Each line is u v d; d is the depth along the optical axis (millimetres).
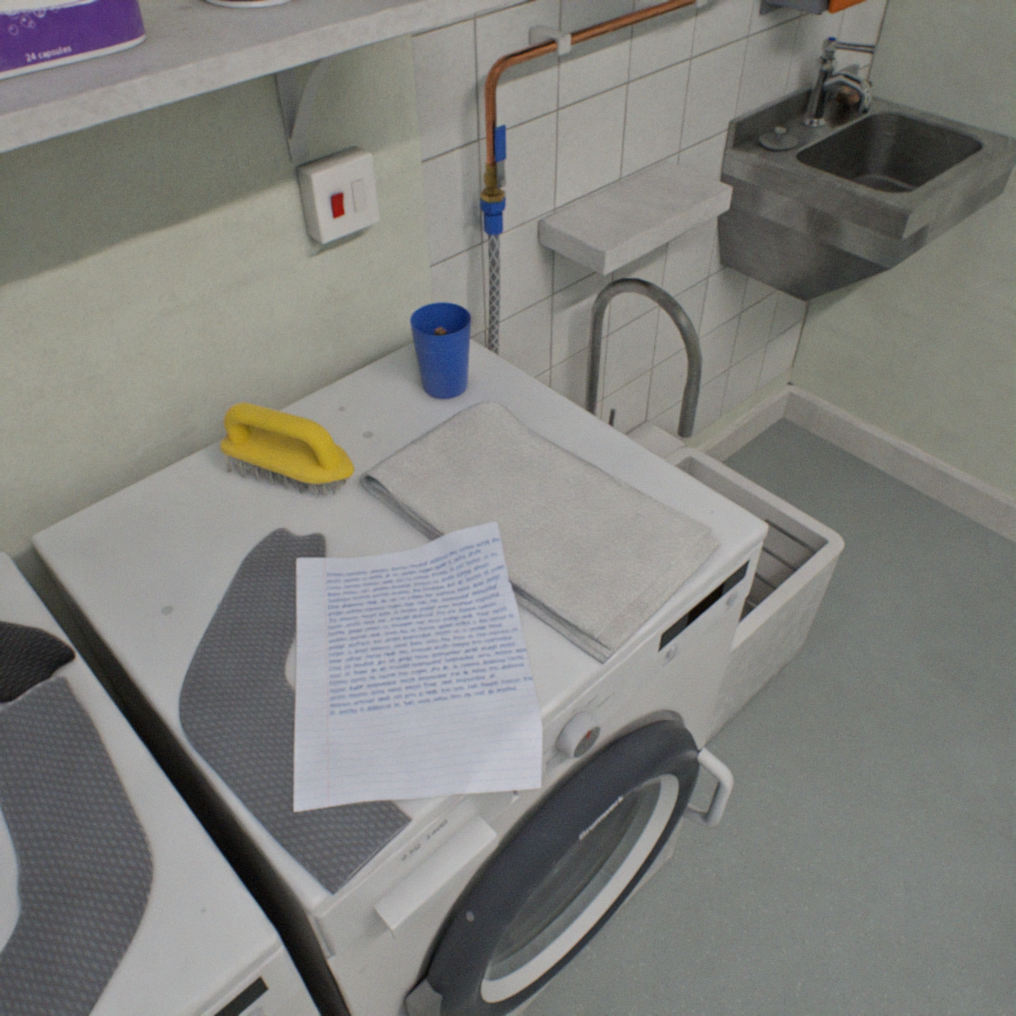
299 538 940
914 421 2139
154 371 1033
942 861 1549
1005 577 2005
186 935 662
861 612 1939
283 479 1015
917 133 1684
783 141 1585
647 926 1477
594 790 927
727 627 1062
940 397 2056
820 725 1742
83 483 1045
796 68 1623
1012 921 1476
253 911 674
